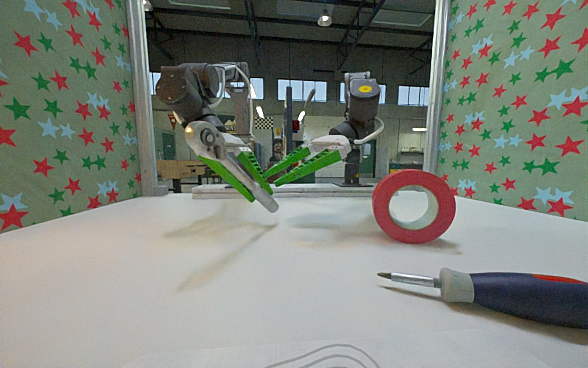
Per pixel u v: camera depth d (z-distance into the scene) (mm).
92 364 146
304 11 8282
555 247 356
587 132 509
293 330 177
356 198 807
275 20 8610
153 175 832
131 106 765
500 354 155
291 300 215
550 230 445
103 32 642
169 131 9746
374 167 11663
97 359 150
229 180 378
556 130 565
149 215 536
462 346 162
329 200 761
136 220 491
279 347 160
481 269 281
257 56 9277
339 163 11338
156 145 8708
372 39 10042
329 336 171
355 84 413
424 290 234
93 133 604
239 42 10093
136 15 748
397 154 11714
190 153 10440
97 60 619
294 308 204
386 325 183
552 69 572
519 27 648
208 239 378
